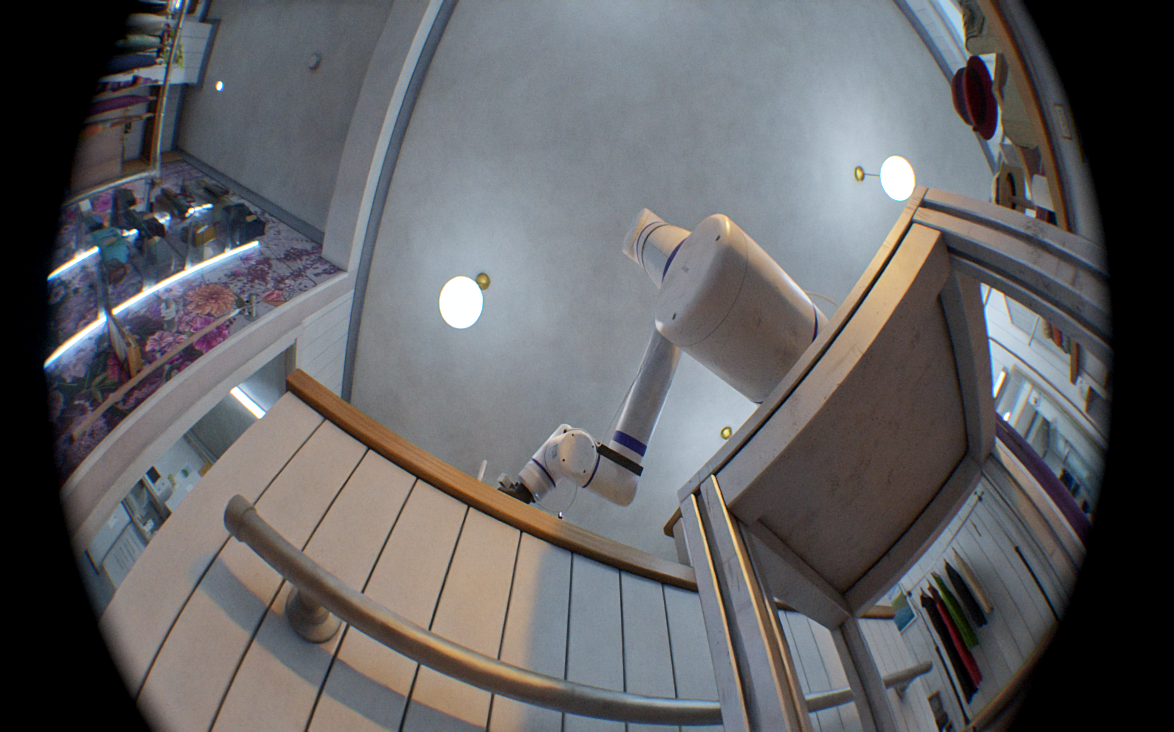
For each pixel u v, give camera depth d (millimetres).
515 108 1974
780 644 165
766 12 1626
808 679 488
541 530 552
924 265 177
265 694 169
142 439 591
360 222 2056
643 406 923
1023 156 319
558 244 2275
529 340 2512
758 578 211
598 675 398
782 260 2234
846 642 321
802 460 236
